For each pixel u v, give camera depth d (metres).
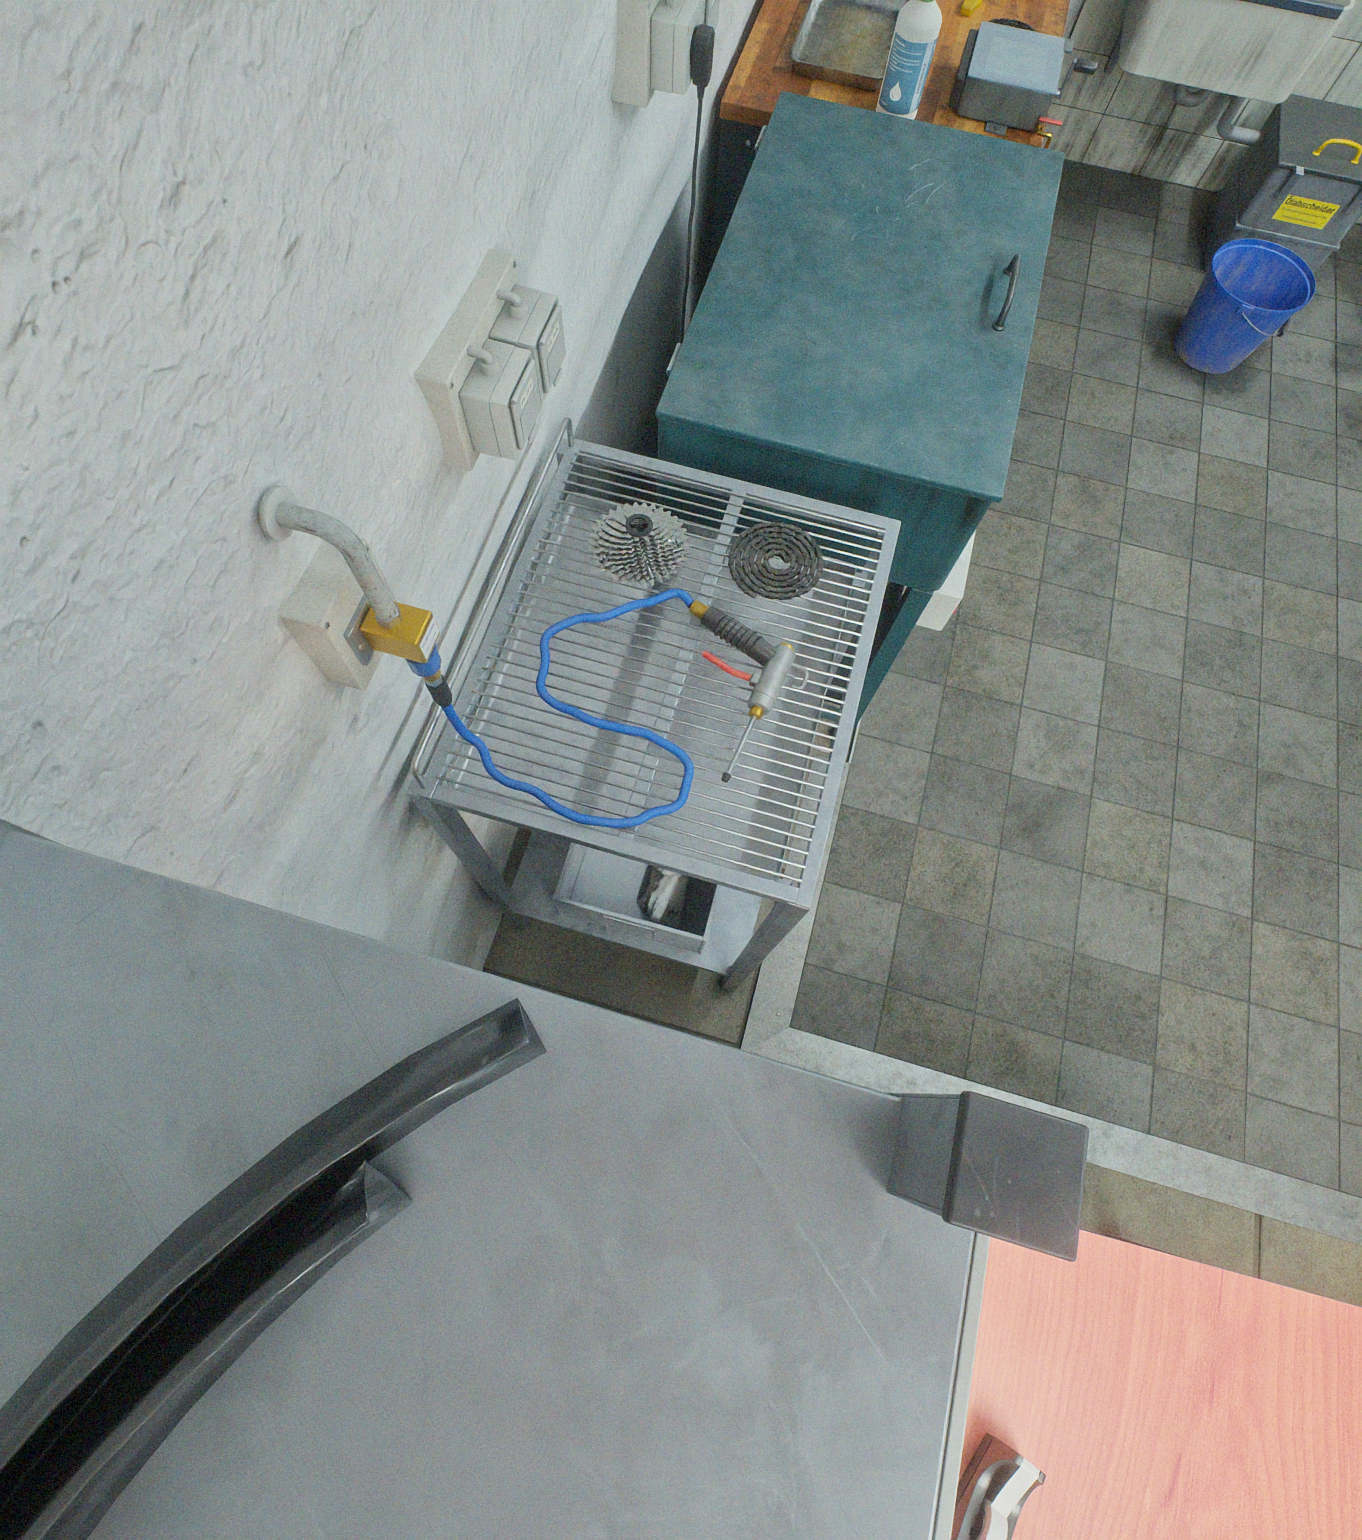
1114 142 2.751
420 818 1.204
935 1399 0.258
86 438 0.465
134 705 0.585
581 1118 0.283
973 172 1.418
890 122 1.458
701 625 1.100
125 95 0.403
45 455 0.442
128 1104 0.280
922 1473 0.251
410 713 1.040
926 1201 0.241
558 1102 0.285
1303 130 2.386
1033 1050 1.775
